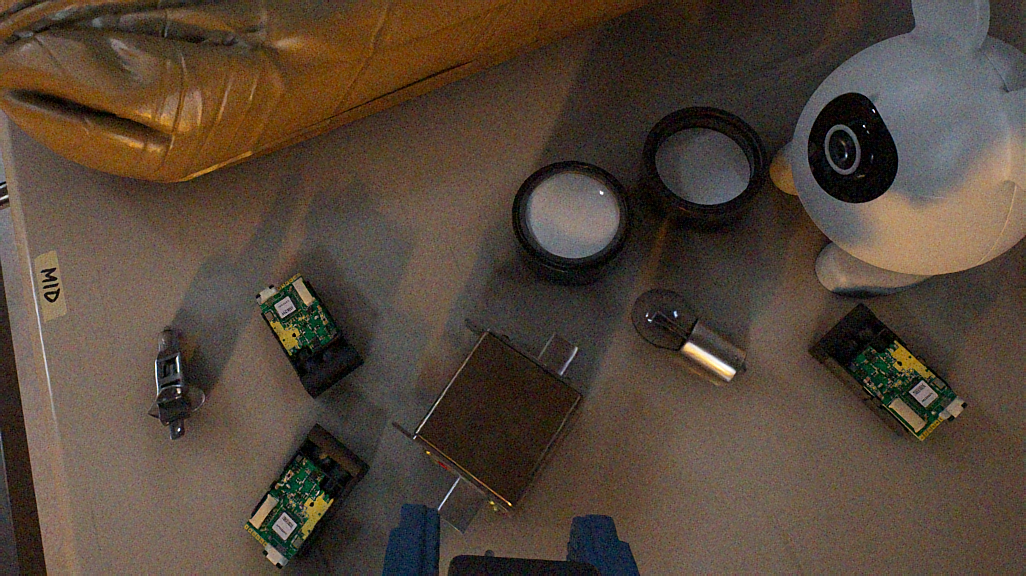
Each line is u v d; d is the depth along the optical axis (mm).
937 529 315
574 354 345
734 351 337
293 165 420
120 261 410
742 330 355
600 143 401
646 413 347
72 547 357
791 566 316
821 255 356
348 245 397
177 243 410
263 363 378
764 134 392
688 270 370
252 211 412
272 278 395
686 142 385
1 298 454
